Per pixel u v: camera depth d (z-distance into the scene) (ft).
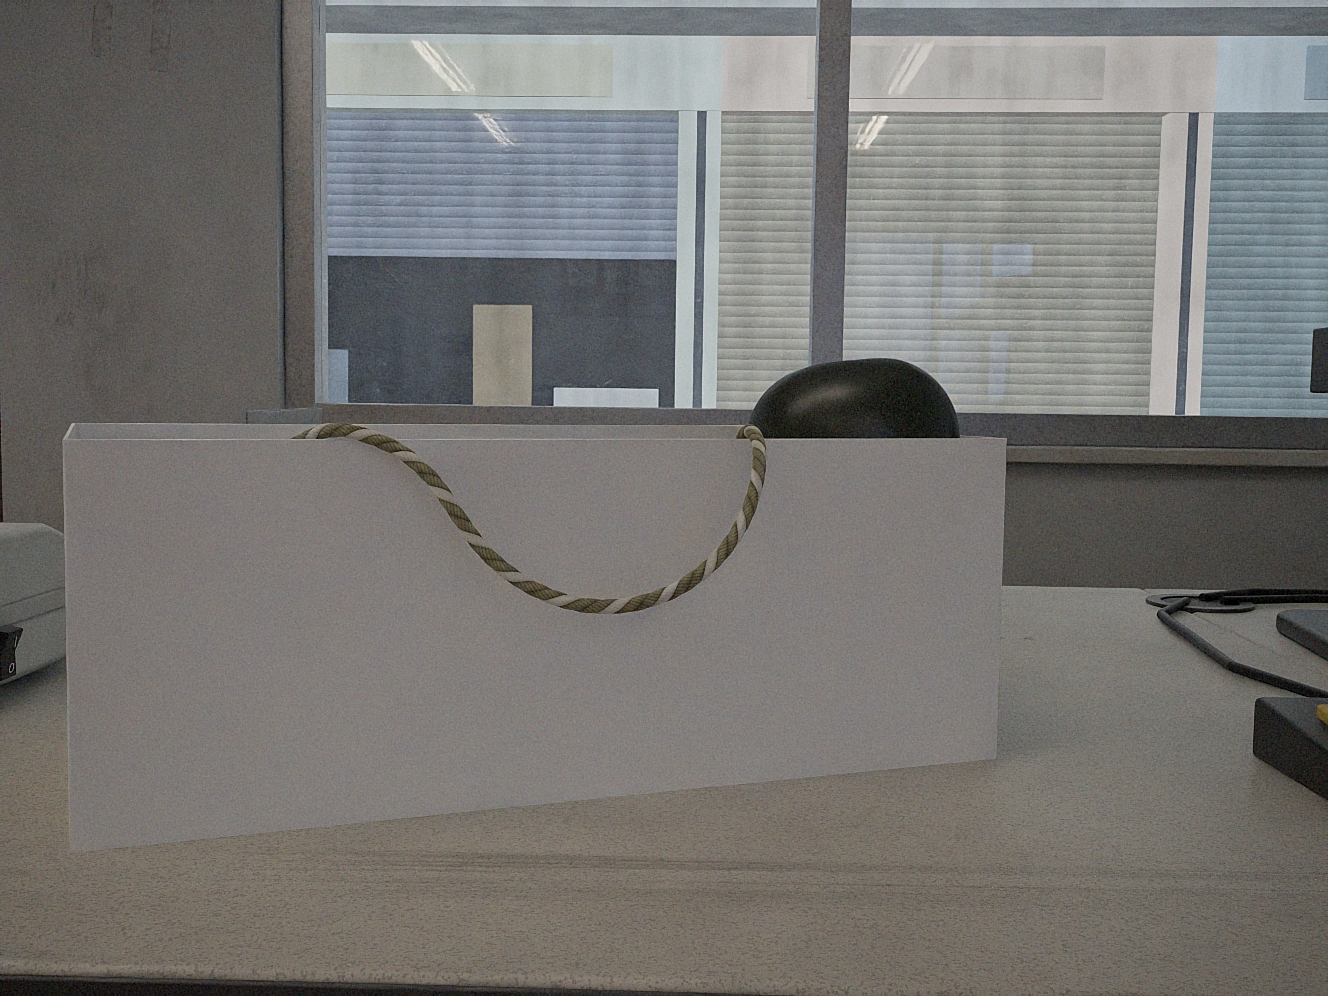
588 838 1.409
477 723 1.487
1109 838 1.434
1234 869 1.349
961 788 1.604
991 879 1.309
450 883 1.278
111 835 1.361
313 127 7.398
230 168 7.327
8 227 7.396
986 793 1.586
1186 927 1.201
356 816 1.447
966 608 1.702
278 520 1.395
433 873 1.303
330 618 1.422
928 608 1.682
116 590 1.345
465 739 1.483
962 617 1.701
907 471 1.657
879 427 1.649
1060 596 3.106
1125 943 1.164
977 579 1.705
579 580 1.517
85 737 1.345
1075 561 7.314
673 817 1.480
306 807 1.427
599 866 1.328
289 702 1.413
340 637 1.427
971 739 1.719
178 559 1.364
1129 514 7.284
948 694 1.702
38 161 7.363
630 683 1.548
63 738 1.773
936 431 1.681
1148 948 1.154
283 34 7.361
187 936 1.151
